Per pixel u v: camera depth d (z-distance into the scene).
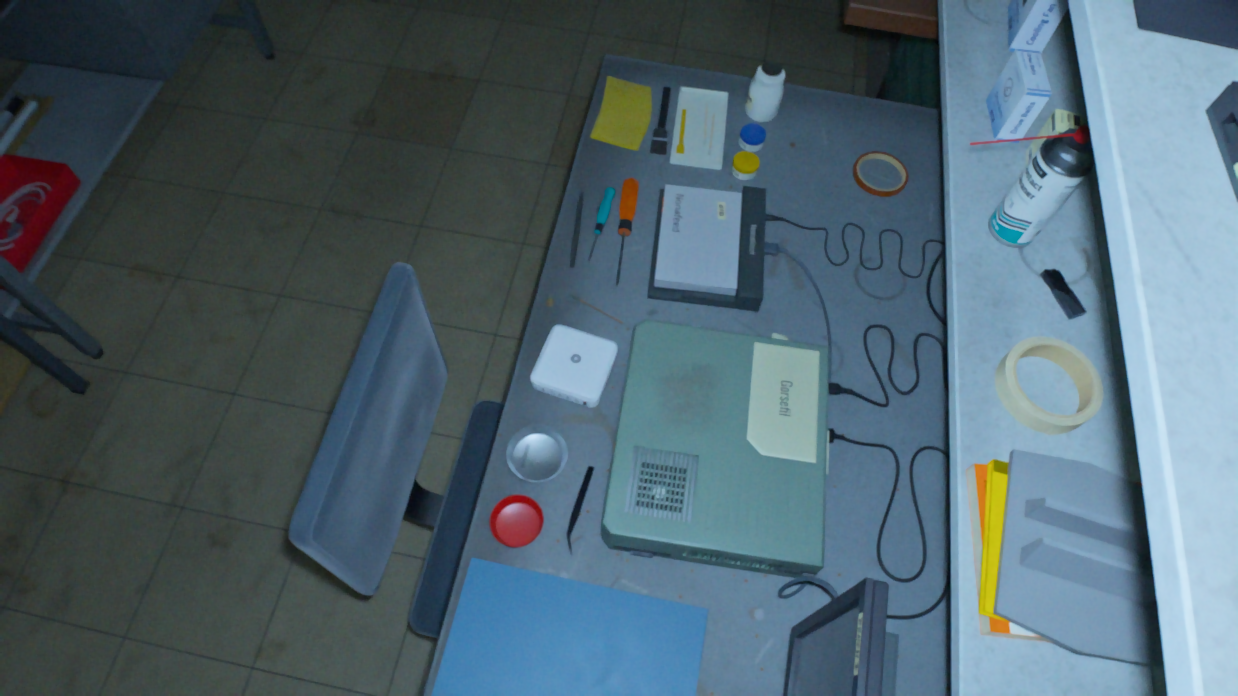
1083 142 0.723
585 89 2.460
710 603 0.944
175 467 1.822
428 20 2.591
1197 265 0.391
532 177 2.280
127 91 2.179
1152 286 0.384
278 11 2.591
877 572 0.969
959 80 0.967
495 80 2.465
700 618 0.933
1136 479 0.719
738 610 0.941
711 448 0.959
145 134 2.312
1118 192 0.415
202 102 2.381
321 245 2.139
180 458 1.833
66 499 1.774
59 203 1.952
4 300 1.839
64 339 1.972
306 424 1.887
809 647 0.800
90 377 1.924
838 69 2.549
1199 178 0.420
